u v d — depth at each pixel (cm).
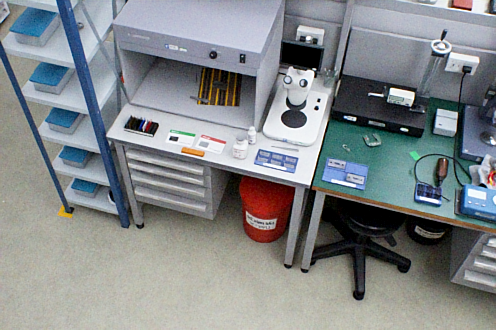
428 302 281.0
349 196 227.5
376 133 246.1
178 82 264.3
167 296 282.3
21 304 279.6
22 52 220.1
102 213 313.7
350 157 238.5
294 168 234.3
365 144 243.2
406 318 275.6
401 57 249.5
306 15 250.6
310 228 257.4
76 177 282.2
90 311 277.2
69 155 279.3
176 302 280.3
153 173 261.5
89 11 236.3
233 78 265.6
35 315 276.0
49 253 297.6
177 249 299.3
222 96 257.8
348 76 260.8
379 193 226.7
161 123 250.7
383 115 245.1
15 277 288.9
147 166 254.5
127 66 243.4
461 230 258.4
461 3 230.0
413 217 291.8
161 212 314.2
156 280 287.8
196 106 254.4
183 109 253.2
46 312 276.9
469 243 239.7
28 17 222.4
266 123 246.8
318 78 269.5
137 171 264.2
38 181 327.6
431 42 220.5
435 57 223.7
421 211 221.4
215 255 297.0
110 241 302.3
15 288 285.0
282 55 218.6
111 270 291.4
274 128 244.9
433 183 230.0
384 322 274.3
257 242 302.1
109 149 258.1
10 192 322.6
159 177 262.2
